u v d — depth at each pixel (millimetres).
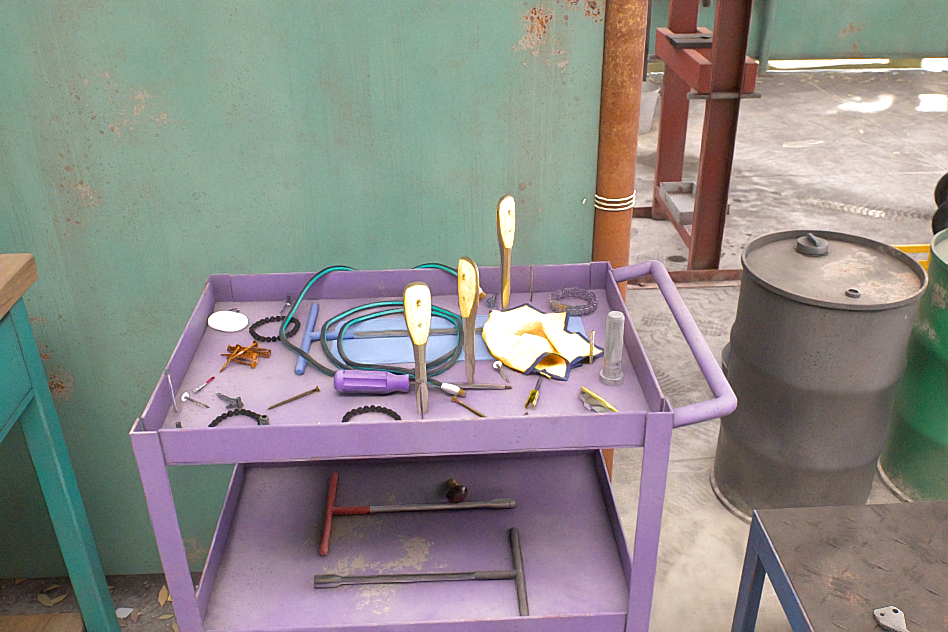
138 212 1341
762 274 1776
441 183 1344
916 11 5530
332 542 1311
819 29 5556
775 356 1747
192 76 1248
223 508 1313
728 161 2835
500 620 1121
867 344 1668
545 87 1282
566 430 983
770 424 1813
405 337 1217
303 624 1173
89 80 1243
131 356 1461
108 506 1610
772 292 1706
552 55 1260
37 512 1608
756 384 1810
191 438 963
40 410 1262
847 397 1722
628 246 1398
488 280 1323
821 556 1273
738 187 3813
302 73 1254
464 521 1349
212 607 1201
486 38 1244
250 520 1355
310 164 1319
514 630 1131
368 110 1285
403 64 1255
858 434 1777
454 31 1237
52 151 1289
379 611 1192
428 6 1219
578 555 1282
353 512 1359
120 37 1217
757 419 1835
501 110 1295
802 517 1347
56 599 1764
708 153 2825
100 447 1546
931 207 3588
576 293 1314
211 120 1280
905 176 3919
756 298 1753
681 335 2685
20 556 1657
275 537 1322
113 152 1295
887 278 1754
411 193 1349
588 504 1380
